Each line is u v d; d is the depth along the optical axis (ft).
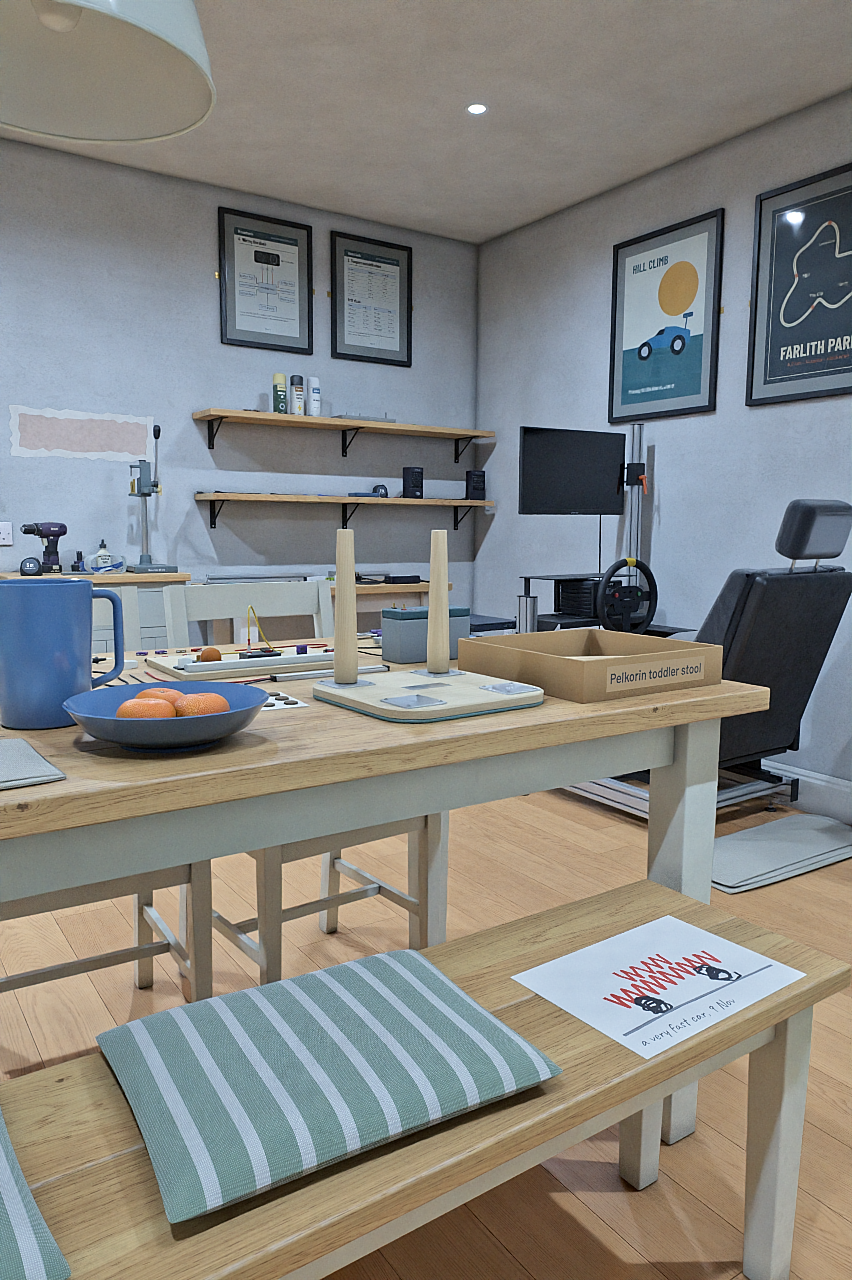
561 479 11.385
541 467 11.180
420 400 14.631
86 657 3.559
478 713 3.784
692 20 8.269
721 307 11.040
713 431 11.264
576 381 13.218
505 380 14.564
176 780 2.843
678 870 4.576
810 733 10.416
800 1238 4.165
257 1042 2.839
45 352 11.444
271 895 5.353
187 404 12.524
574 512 11.572
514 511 14.592
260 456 13.206
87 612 3.541
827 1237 4.172
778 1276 3.865
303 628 13.905
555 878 8.412
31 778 2.759
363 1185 2.442
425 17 8.257
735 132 10.596
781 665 9.186
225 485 12.958
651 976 3.587
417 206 13.136
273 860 5.336
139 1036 2.906
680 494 11.760
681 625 11.888
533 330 13.925
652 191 11.817
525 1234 4.175
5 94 4.165
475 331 15.083
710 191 11.069
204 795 2.901
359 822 3.540
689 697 4.244
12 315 11.189
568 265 13.198
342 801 3.485
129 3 3.315
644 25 8.358
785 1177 3.793
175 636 6.207
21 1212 2.179
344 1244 2.355
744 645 8.681
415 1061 2.754
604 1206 4.351
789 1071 3.702
